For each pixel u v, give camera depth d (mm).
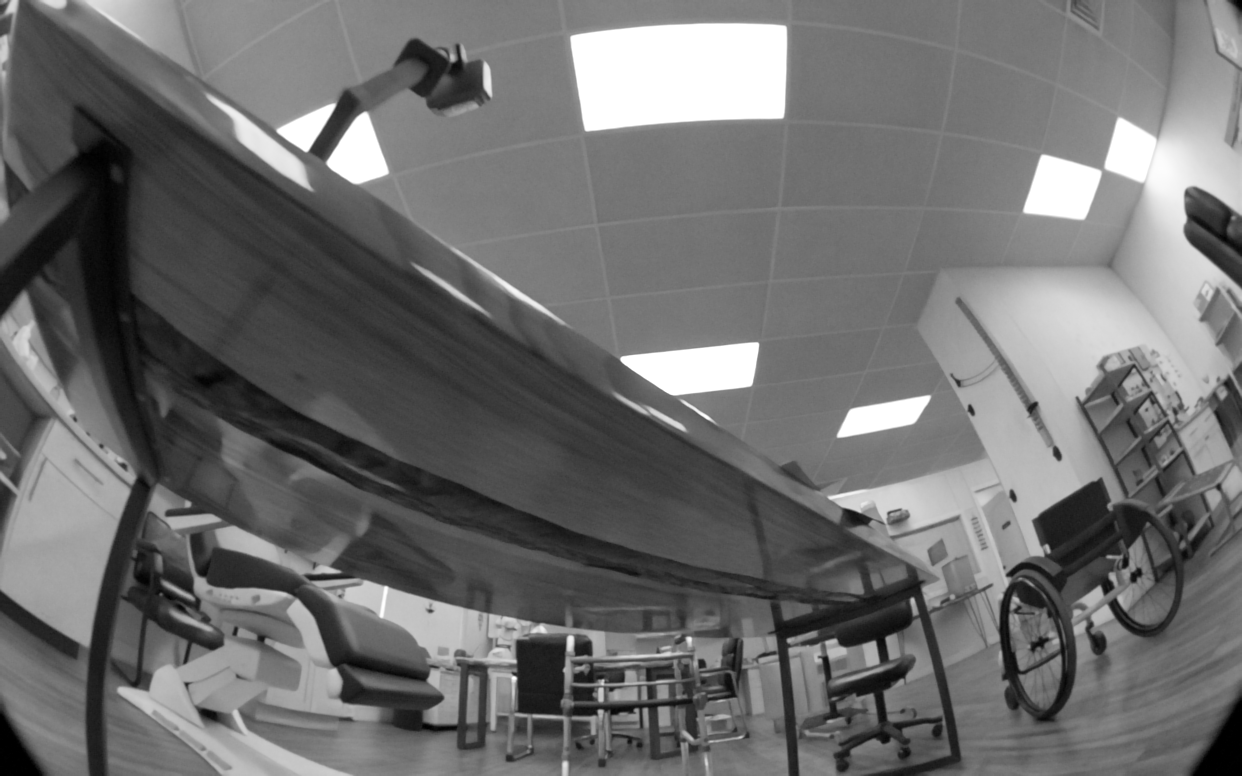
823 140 2290
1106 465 1493
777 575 683
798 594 861
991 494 5373
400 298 220
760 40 1869
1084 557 757
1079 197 2273
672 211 2672
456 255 245
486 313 240
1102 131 1751
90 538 648
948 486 4539
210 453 356
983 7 1437
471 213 2612
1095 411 1764
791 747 1100
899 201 2564
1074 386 1944
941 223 2668
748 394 4059
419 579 652
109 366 202
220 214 165
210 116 139
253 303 212
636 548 509
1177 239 1592
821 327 3448
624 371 317
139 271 178
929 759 739
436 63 403
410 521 447
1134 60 1106
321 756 1067
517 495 391
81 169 96
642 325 3375
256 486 408
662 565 573
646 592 696
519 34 1838
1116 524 731
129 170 126
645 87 2088
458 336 242
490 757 2007
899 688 2924
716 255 2922
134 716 367
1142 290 2274
